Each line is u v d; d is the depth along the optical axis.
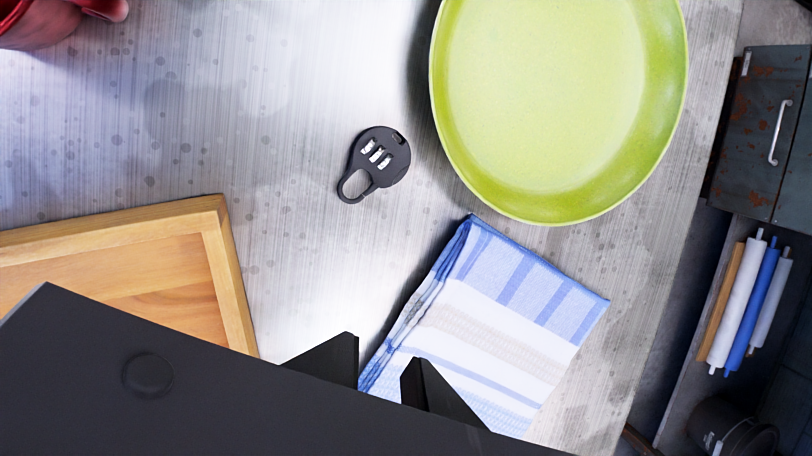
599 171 0.344
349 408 0.066
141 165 0.260
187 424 0.052
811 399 1.555
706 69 0.356
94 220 0.239
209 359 0.061
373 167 0.289
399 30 0.280
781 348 1.680
